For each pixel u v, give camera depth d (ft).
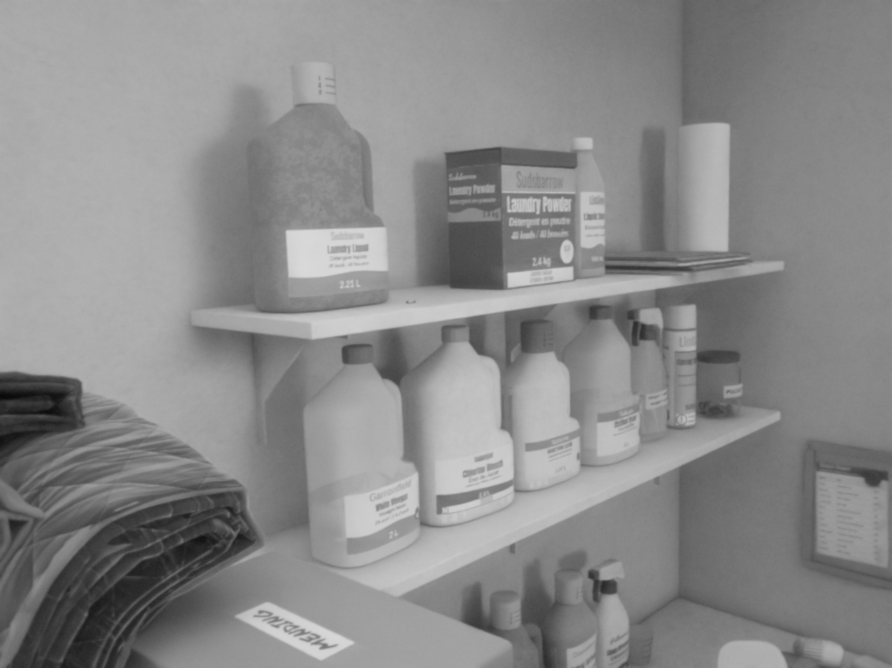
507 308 3.561
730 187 5.946
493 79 4.611
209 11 3.348
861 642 5.679
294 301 3.099
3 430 1.943
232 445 3.568
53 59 2.930
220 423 3.518
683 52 6.074
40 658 1.623
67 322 3.030
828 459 5.662
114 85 3.092
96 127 3.055
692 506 6.459
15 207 2.875
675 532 6.527
